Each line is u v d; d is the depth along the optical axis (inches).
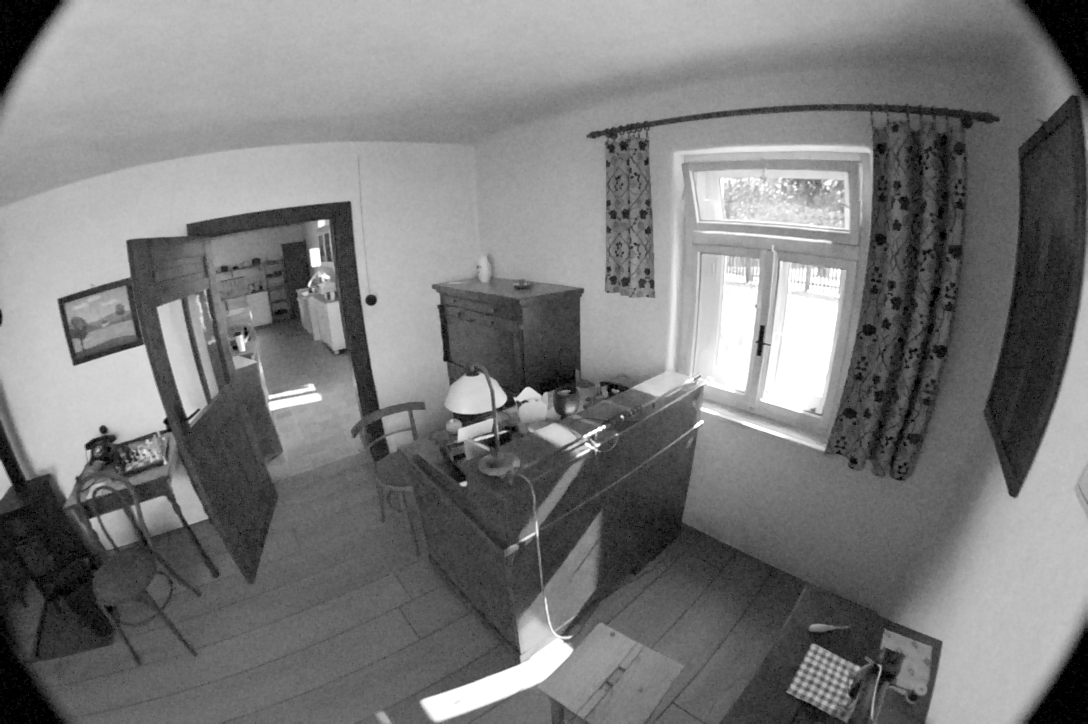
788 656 25.84
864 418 46.11
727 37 38.50
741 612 59.07
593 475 51.37
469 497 48.79
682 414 64.80
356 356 103.08
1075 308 12.76
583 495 51.04
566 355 95.13
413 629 59.60
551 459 47.32
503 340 91.24
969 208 31.24
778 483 65.22
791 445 62.03
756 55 42.17
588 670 37.87
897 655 16.07
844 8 24.08
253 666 45.33
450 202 111.24
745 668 47.82
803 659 25.06
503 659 54.52
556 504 47.66
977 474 30.84
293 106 54.26
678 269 74.43
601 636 42.55
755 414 70.65
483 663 53.65
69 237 45.00
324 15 29.24
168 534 71.37
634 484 60.27
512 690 48.80
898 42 25.99
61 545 39.15
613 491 56.51
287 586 65.08
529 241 102.69
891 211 37.64
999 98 21.57
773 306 63.17
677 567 72.40
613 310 87.20
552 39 43.70
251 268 320.37
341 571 71.47
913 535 44.94
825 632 27.06
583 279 91.68
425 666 52.30
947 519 36.80
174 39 21.74
